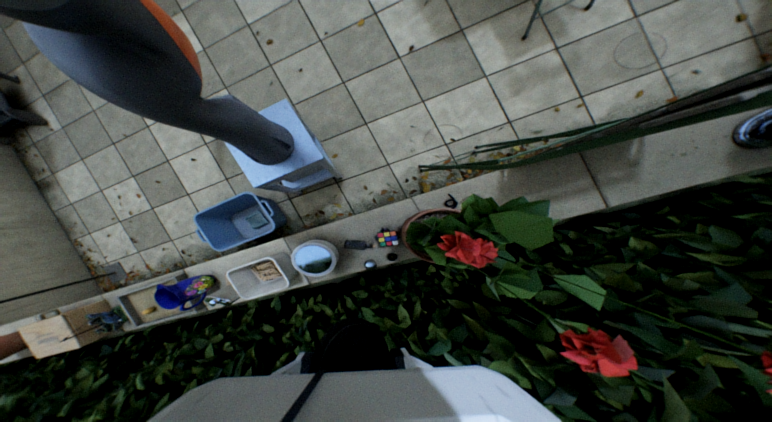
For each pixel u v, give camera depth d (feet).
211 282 1.780
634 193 1.302
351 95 3.196
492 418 0.218
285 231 3.659
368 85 3.136
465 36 2.863
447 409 0.230
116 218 4.204
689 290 0.869
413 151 3.154
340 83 3.199
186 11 3.423
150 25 0.688
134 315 1.981
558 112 2.803
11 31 4.018
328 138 3.337
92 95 3.914
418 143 3.128
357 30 3.060
